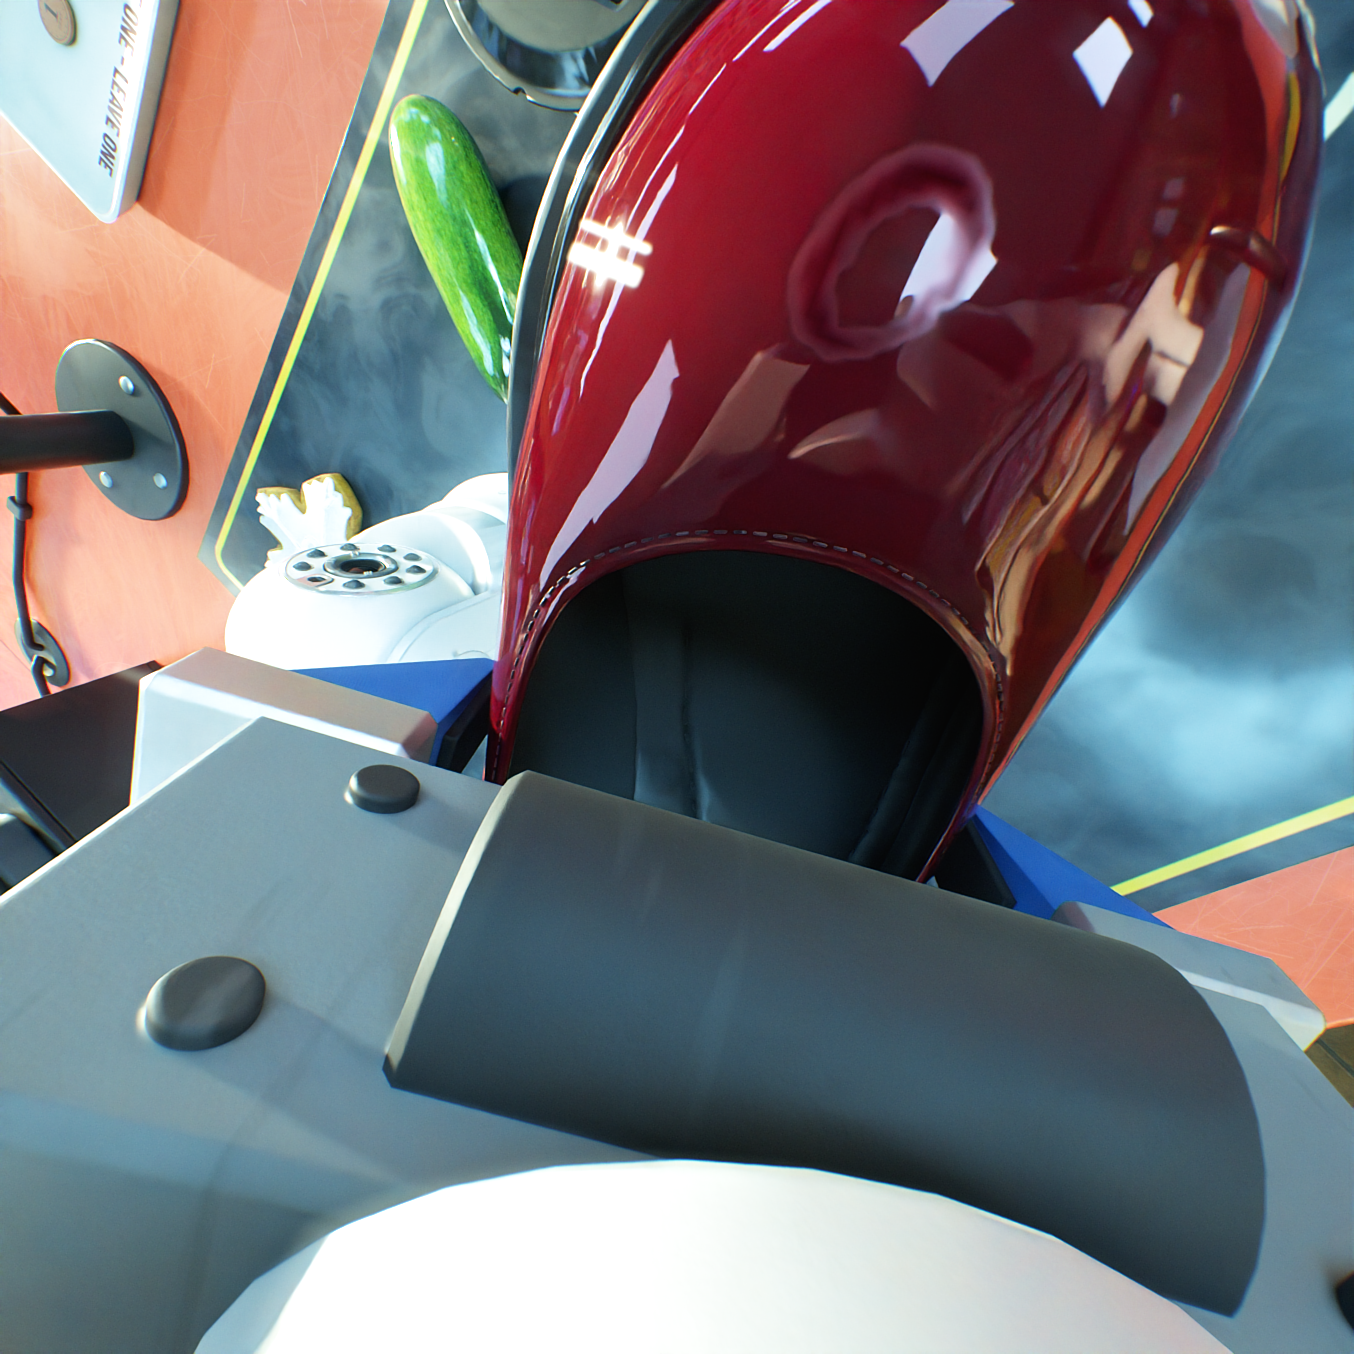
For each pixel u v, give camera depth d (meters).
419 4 0.244
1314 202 0.070
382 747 0.085
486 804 0.074
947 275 0.064
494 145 0.251
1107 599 0.094
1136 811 0.239
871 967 0.051
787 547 0.081
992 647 0.091
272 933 0.053
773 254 0.067
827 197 0.064
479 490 0.290
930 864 0.113
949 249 0.063
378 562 0.244
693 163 0.069
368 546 0.254
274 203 0.304
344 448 0.337
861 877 0.060
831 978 0.050
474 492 0.289
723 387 0.074
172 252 0.341
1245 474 0.193
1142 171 0.060
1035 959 0.056
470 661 0.127
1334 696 0.203
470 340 0.251
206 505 0.403
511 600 0.097
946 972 0.052
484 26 0.192
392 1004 0.051
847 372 0.069
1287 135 0.063
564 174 0.092
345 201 0.286
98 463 0.400
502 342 0.248
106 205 0.335
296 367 0.331
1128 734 0.231
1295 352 0.180
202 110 0.302
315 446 0.345
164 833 0.058
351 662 0.215
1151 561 0.096
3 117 0.356
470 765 0.383
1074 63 0.057
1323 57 0.161
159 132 0.317
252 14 0.275
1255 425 0.188
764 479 0.077
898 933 0.054
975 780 0.106
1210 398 0.075
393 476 0.330
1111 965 0.058
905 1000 0.050
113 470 0.421
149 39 0.284
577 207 0.091
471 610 0.238
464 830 0.069
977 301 0.064
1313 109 0.064
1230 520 0.198
